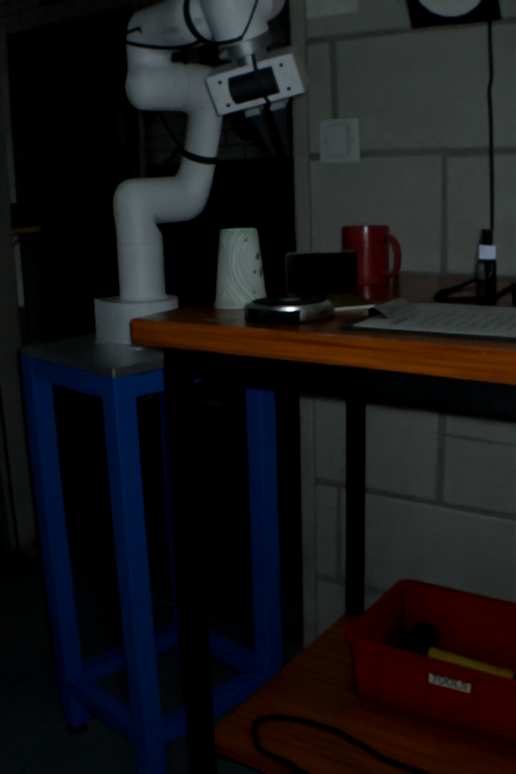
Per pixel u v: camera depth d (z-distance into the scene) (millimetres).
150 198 1390
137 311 1403
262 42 1121
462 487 1592
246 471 3200
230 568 2399
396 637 1549
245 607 2169
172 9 1168
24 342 5187
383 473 1688
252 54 1130
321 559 1824
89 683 1598
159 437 3692
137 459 1316
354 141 1552
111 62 5380
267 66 1139
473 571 1617
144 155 4318
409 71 1468
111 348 1418
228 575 2356
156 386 1322
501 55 1368
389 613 1520
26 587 2307
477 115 1417
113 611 2165
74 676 1619
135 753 1459
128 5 4177
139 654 1380
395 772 1225
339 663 1536
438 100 1451
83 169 5302
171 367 1148
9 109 4827
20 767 1545
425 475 1634
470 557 1615
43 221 5108
